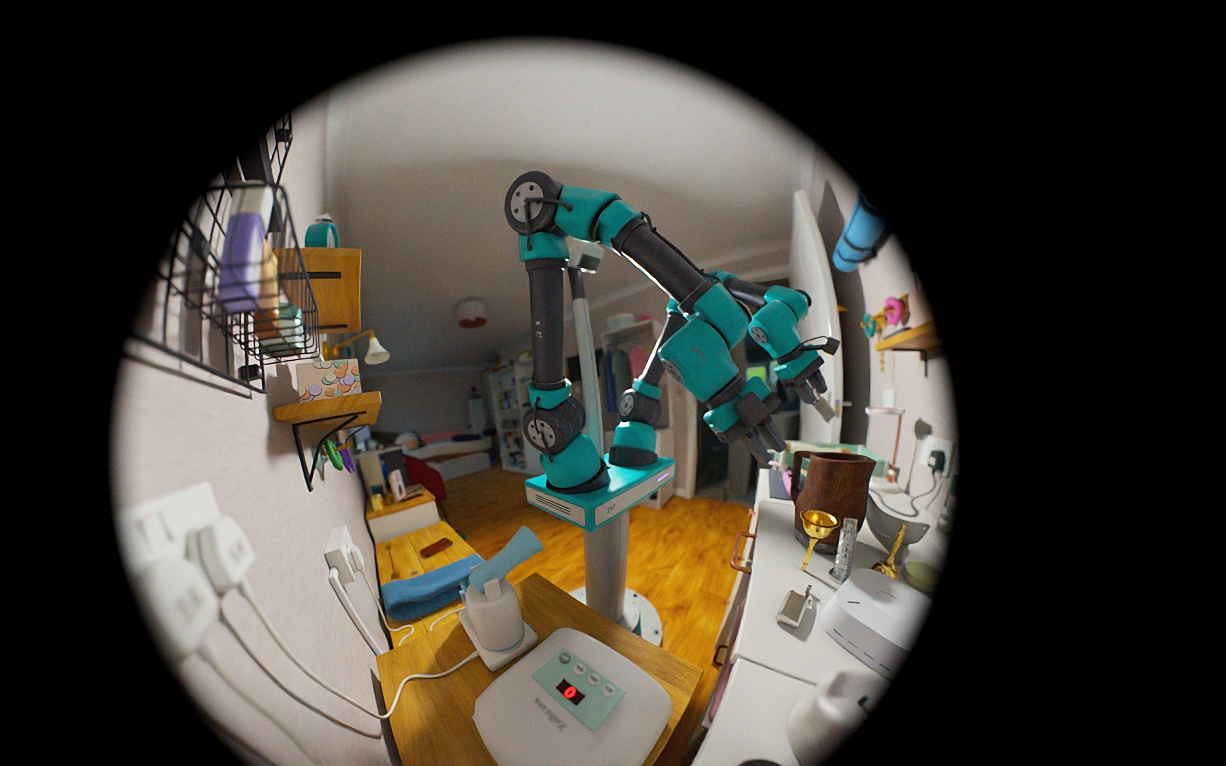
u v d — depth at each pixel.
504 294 1.990
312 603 0.220
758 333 0.342
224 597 0.078
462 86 0.256
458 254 1.271
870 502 0.185
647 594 1.067
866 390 0.466
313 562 0.278
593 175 0.709
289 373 0.338
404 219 0.842
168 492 0.058
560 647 0.263
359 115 0.251
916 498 0.200
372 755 0.129
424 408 4.523
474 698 0.248
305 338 0.450
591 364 0.676
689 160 0.530
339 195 0.543
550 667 0.227
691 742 0.271
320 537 0.351
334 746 0.095
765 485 0.535
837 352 0.501
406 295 1.640
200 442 0.095
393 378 4.042
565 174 0.708
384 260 1.124
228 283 0.069
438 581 0.713
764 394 0.227
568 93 0.309
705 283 0.228
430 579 0.729
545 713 0.171
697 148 0.454
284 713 0.075
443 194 0.746
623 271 1.672
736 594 0.535
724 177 0.565
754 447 0.247
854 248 0.242
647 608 0.932
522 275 1.683
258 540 0.154
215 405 0.117
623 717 0.159
